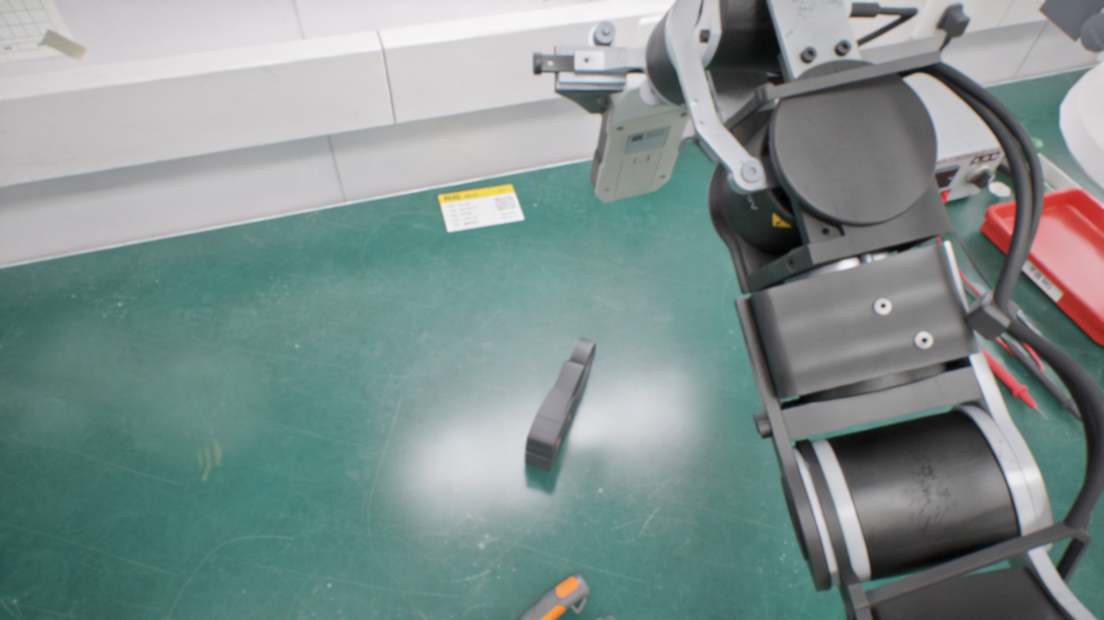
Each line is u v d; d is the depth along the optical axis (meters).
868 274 0.253
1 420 0.691
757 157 0.273
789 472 0.268
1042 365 0.789
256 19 0.726
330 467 0.673
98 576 0.600
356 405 0.719
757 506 0.666
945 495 0.247
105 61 0.709
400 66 0.775
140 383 0.725
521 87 0.847
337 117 0.797
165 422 0.697
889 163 0.251
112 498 0.645
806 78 0.253
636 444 0.703
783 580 0.621
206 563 0.610
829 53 0.259
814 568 0.258
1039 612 0.225
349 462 0.677
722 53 0.288
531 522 0.646
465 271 0.845
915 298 0.250
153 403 0.711
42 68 0.695
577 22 0.806
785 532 0.650
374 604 0.594
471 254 0.864
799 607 0.607
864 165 0.250
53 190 0.794
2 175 0.722
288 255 0.850
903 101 0.255
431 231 0.887
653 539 0.641
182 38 0.717
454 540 0.632
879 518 0.251
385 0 0.755
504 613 0.594
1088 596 0.623
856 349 0.252
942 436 0.258
